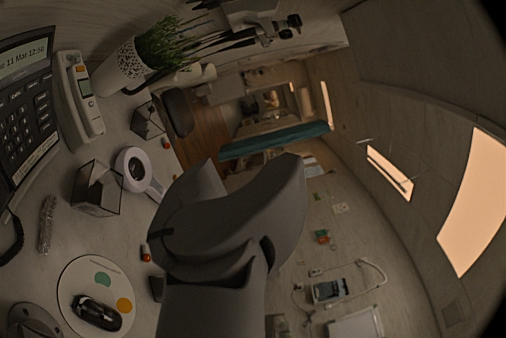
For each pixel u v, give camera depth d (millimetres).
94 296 187
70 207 217
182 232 101
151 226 113
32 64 76
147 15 238
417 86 258
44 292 95
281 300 1664
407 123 1231
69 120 205
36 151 139
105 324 153
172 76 650
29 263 94
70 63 177
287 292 1737
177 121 1291
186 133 1419
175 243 95
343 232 2186
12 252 66
